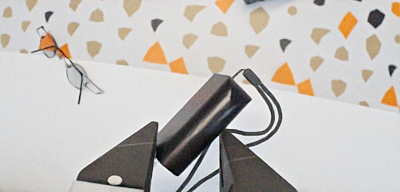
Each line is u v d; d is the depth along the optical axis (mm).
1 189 350
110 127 319
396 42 275
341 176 303
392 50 276
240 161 112
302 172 307
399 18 270
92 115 319
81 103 319
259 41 291
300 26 284
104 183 86
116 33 303
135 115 315
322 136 299
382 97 285
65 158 331
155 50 302
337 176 304
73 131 324
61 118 324
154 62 304
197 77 303
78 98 318
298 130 301
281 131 303
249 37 291
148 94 310
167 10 295
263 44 291
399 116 287
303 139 302
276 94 298
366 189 302
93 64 311
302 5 281
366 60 282
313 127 299
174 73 305
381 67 281
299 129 301
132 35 302
